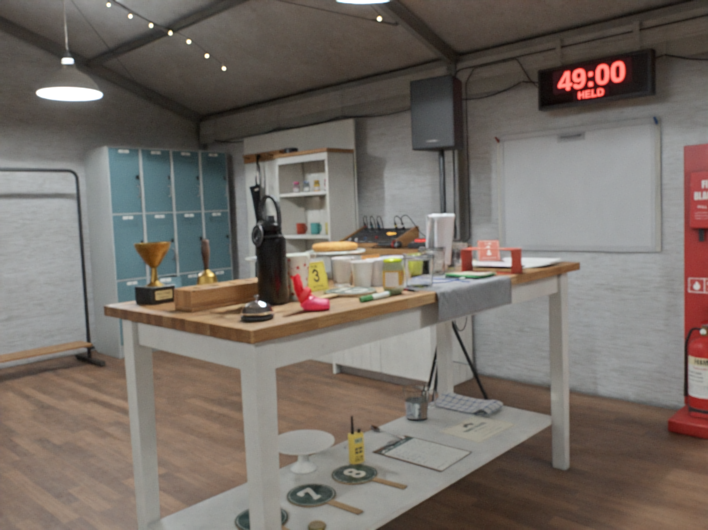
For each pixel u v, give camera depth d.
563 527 2.269
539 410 3.556
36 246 5.312
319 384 4.276
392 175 4.769
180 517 2.013
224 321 1.568
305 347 1.641
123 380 4.600
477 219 4.286
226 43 4.739
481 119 4.202
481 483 2.655
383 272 1.938
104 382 4.565
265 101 5.730
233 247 6.276
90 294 5.650
